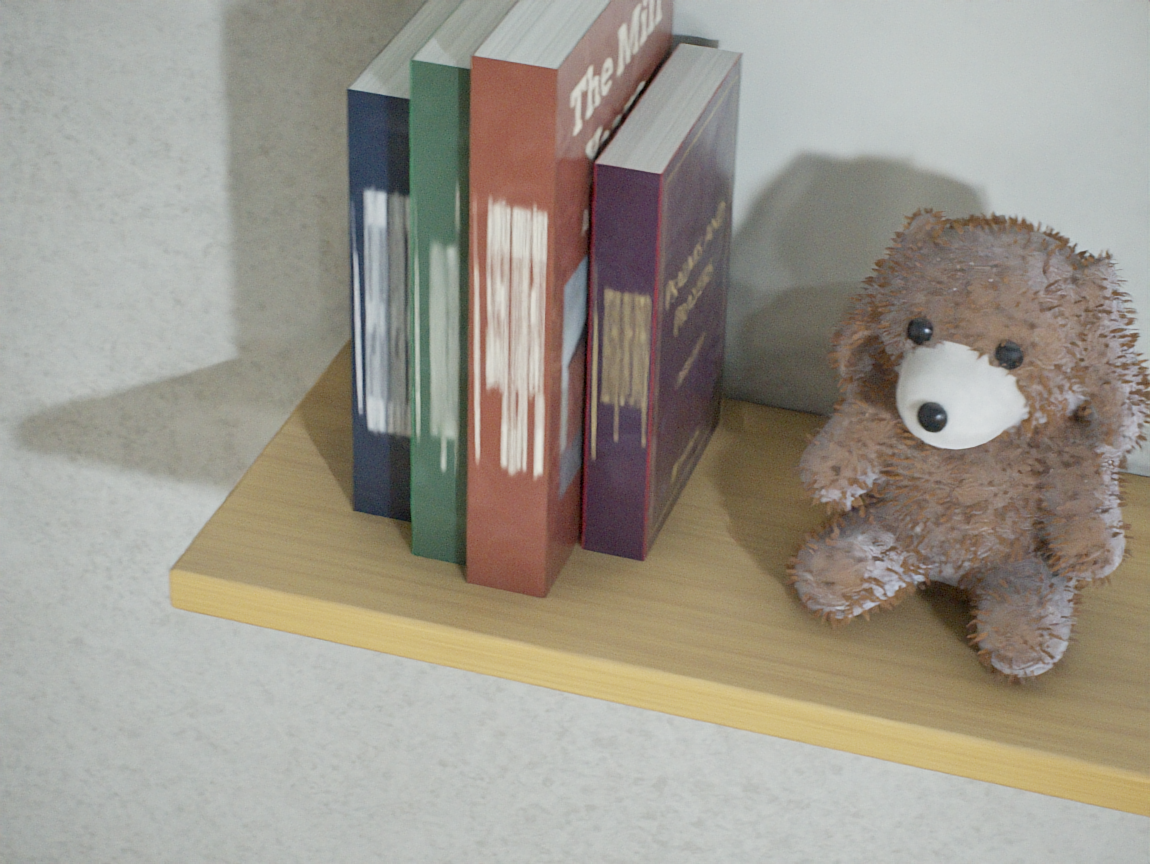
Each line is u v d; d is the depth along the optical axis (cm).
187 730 140.7
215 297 127.5
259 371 128.8
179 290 127.9
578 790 135.2
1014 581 106.1
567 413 108.0
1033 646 104.6
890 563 108.3
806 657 107.3
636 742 132.8
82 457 134.2
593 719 132.9
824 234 117.0
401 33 109.0
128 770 143.2
